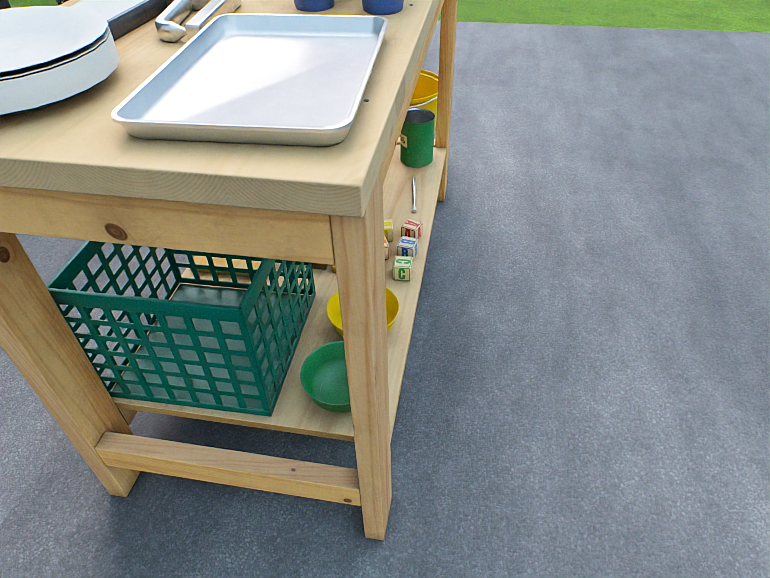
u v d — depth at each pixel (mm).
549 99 2454
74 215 614
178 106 607
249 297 854
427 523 1071
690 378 1314
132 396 1042
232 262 1226
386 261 1342
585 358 1365
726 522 1061
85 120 589
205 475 995
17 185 555
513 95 2491
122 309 871
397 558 1024
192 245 614
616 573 997
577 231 1744
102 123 583
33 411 1280
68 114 601
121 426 1077
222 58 710
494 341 1411
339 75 662
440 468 1155
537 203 1861
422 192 1562
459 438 1207
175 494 1124
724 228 1741
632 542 1037
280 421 1013
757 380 1306
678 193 1889
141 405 1044
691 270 1597
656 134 2199
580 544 1036
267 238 588
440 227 1773
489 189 1930
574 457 1168
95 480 1150
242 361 1112
